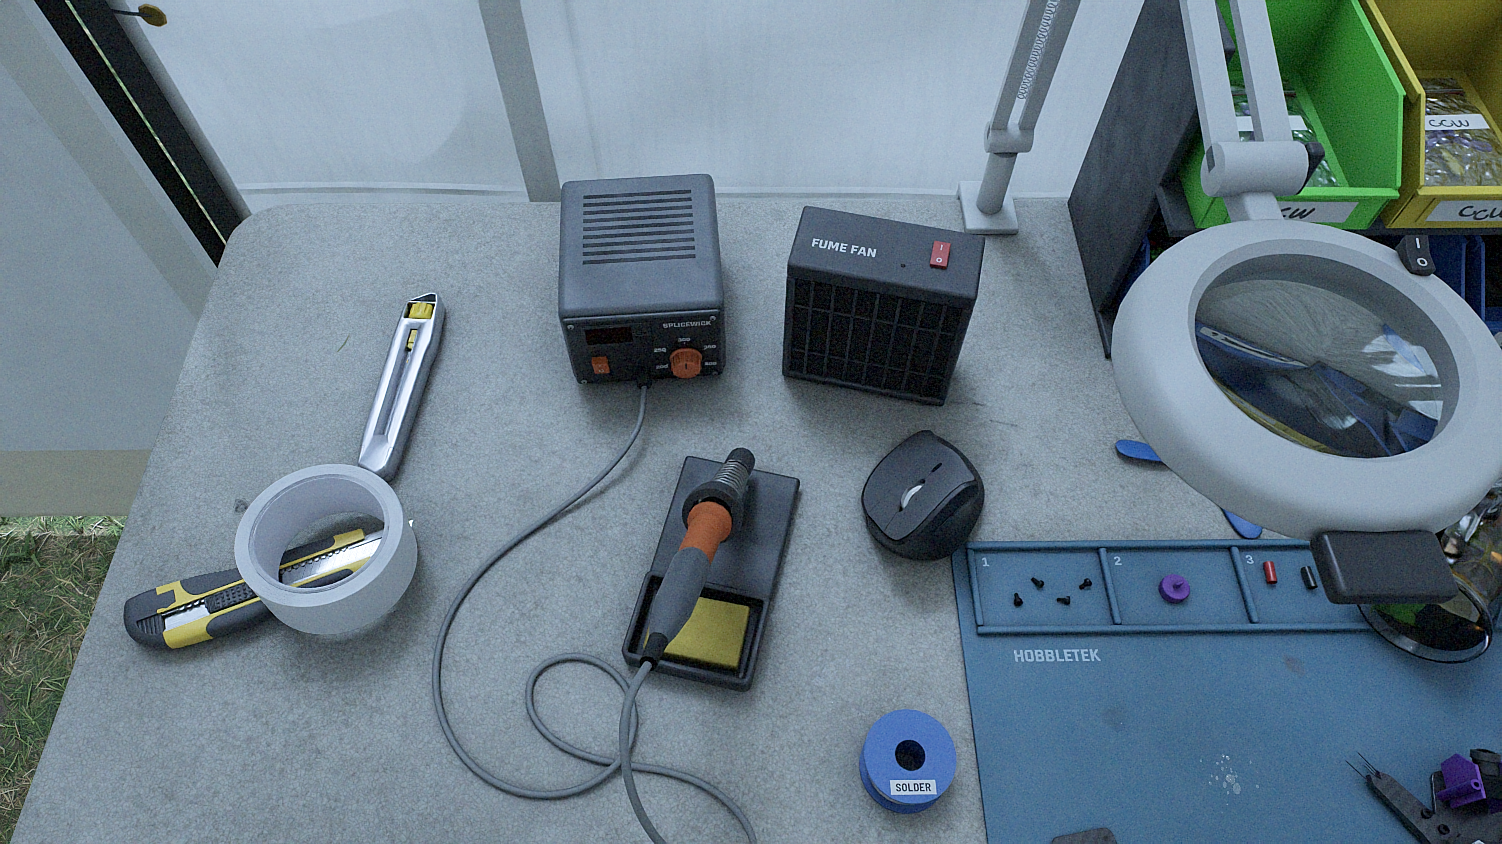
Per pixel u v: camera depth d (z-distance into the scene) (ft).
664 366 2.379
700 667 2.049
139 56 2.569
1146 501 2.283
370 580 1.967
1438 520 1.078
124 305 3.469
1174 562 2.191
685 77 2.673
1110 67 2.659
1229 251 1.234
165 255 3.253
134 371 3.806
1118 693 2.035
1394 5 2.207
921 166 2.955
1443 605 1.957
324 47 2.579
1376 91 2.057
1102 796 1.927
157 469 2.323
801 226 2.152
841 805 1.927
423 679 2.058
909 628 2.119
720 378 2.465
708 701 2.034
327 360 2.492
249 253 2.681
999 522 2.254
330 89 2.693
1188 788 1.935
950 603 2.149
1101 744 1.980
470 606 2.144
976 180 3.003
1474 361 1.146
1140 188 2.270
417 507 2.271
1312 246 1.246
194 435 2.373
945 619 2.130
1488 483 1.087
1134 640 2.095
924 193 3.049
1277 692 2.036
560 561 2.200
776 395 2.438
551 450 2.353
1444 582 1.040
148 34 2.548
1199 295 1.210
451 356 2.499
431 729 2.003
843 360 2.350
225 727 2.005
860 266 2.091
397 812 1.918
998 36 2.572
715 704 2.031
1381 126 2.040
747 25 2.539
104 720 2.012
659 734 1.999
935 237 2.135
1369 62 2.081
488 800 1.930
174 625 2.069
